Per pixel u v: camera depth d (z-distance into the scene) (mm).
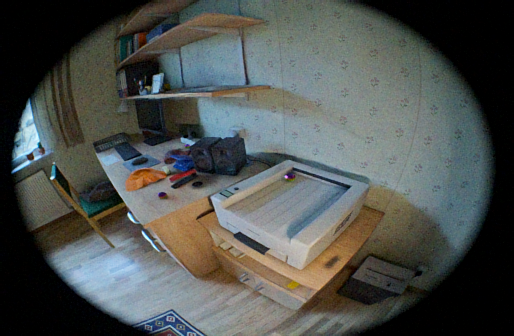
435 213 583
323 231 501
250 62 840
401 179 656
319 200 675
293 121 879
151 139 1580
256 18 650
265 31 678
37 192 1179
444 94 392
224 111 1152
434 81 393
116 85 1533
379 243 853
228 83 1010
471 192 436
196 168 1024
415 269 699
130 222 1611
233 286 1043
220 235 730
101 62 1276
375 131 650
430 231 618
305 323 723
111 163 1219
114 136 1769
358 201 622
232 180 955
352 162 782
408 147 585
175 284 1035
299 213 623
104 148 1480
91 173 1713
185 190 893
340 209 576
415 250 700
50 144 1266
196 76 1153
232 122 1156
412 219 675
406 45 377
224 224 734
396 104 540
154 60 1412
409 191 648
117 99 1617
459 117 389
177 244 851
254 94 939
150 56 1220
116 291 882
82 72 1193
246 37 758
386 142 639
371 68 524
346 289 820
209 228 768
